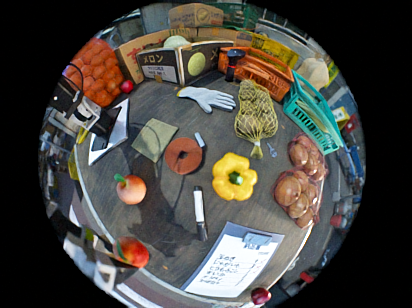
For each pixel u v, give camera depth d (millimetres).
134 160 251
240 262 160
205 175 240
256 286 110
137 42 172
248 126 236
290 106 262
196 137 238
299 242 156
